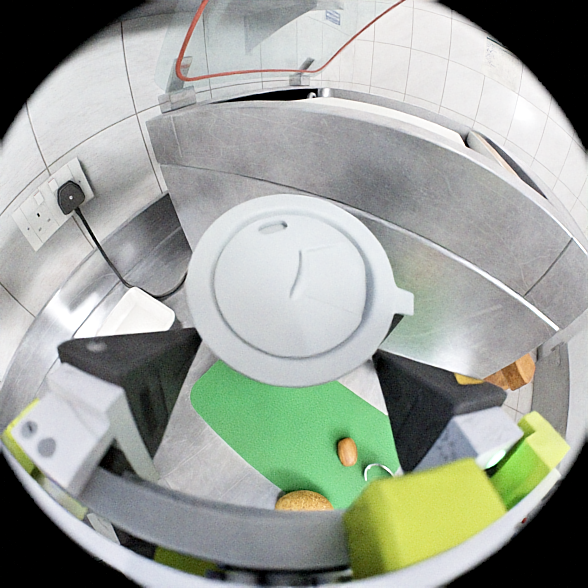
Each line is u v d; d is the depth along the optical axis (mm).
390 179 115
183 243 464
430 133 94
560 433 418
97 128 213
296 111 111
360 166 120
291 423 260
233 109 127
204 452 236
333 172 134
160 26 138
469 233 106
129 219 371
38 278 230
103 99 183
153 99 268
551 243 66
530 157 519
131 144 296
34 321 229
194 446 240
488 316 133
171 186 250
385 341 241
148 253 452
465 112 626
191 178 217
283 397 281
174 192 257
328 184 143
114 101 204
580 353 519
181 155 196
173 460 224
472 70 406
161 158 215
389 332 224
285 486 211
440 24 273
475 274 121
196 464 225
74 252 293
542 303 90
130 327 339
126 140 281
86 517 118
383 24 442
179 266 423
